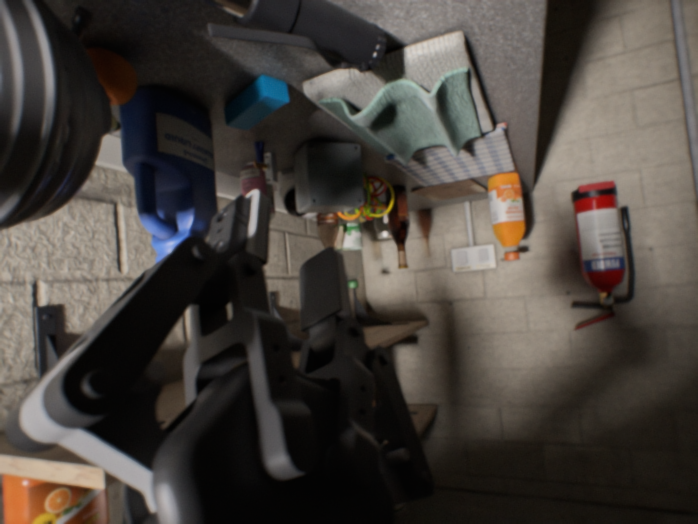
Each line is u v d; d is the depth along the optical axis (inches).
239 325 4.63
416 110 23.44
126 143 19.95
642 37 50.03
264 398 4.10
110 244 25.12
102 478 13.67
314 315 6.85
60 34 11.52
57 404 2.86
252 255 5.31
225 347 4.67
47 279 21.57
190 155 21.40
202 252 4.52
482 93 23.65
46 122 10.73
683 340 48.12
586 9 52.41
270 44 17.71
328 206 29.55
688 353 47.92
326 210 31.28
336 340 6.24
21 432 3.12
